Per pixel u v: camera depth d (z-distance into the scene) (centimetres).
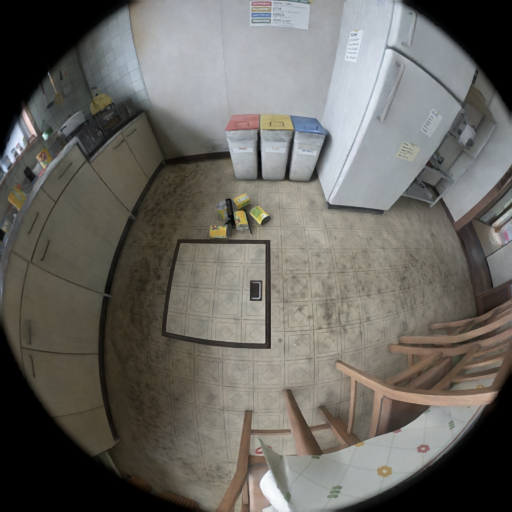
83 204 47.2
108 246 69.5
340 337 66.9
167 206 104.1
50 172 20.3
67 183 33.9
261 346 65.5
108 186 64.6
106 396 34.1
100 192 58.8
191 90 72.2
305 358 62.7
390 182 74.3
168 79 59.0
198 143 116.3
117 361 51.3
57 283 29.3
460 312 61.8
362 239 93.9
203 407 47.6
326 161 97.0
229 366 60.3
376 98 35.5
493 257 67.5
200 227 95.6
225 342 65.7
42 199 19.4
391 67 20.7
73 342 29.4
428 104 26.2
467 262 84.8
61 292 31.0
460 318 59.3
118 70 33.0
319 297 77.1
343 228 97.4
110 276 73.8
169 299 73.9
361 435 33.9
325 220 99.9
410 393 15.9
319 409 46.6
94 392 25.7
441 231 101.8
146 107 73.3
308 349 64.8
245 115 88.6
